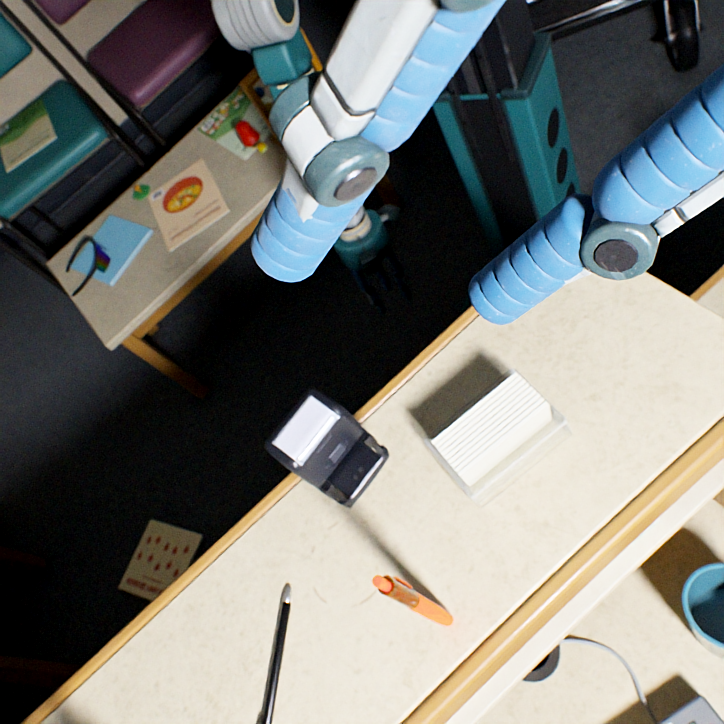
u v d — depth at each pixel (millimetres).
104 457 2276
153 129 2451
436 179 2280
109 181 3019
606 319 616
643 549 676
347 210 134
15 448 2457
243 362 2237
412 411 648
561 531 546
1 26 2433
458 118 1105
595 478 555
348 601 587
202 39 2371
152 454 2203
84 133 2345
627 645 794
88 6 2693
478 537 569
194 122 2979
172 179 2110
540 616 528
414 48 102
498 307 173
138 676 632
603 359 599
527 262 162
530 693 809
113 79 2438
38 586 2130
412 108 111
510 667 673
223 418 2159
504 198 1244
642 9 2266
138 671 634
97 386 2448
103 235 2101
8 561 2042
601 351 603
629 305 613
